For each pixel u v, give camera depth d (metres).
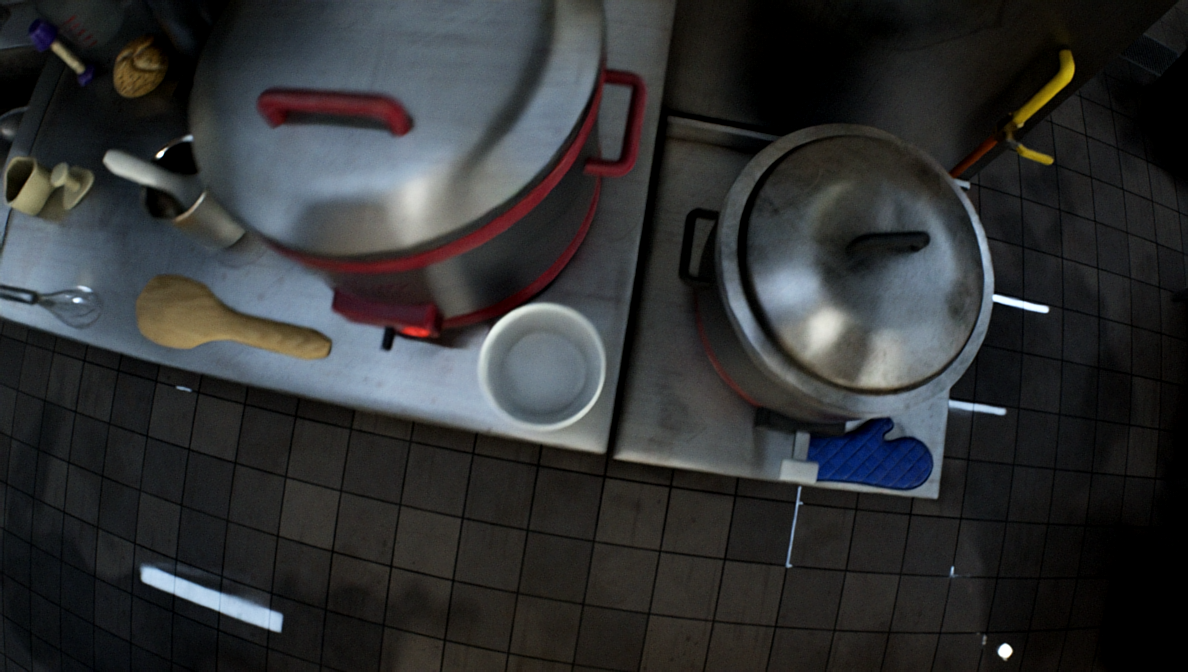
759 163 0.907
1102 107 1.796
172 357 0.740
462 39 0.469
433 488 1.548
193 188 0.700
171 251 0.765
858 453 1.138
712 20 0.915
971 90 0.923
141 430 1.546
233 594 1.480
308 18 0.471
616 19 0.831
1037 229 1.702
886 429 1.152
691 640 1.495
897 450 1.140
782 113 1.136
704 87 1.103
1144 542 1.540
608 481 1.560
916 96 0.984
